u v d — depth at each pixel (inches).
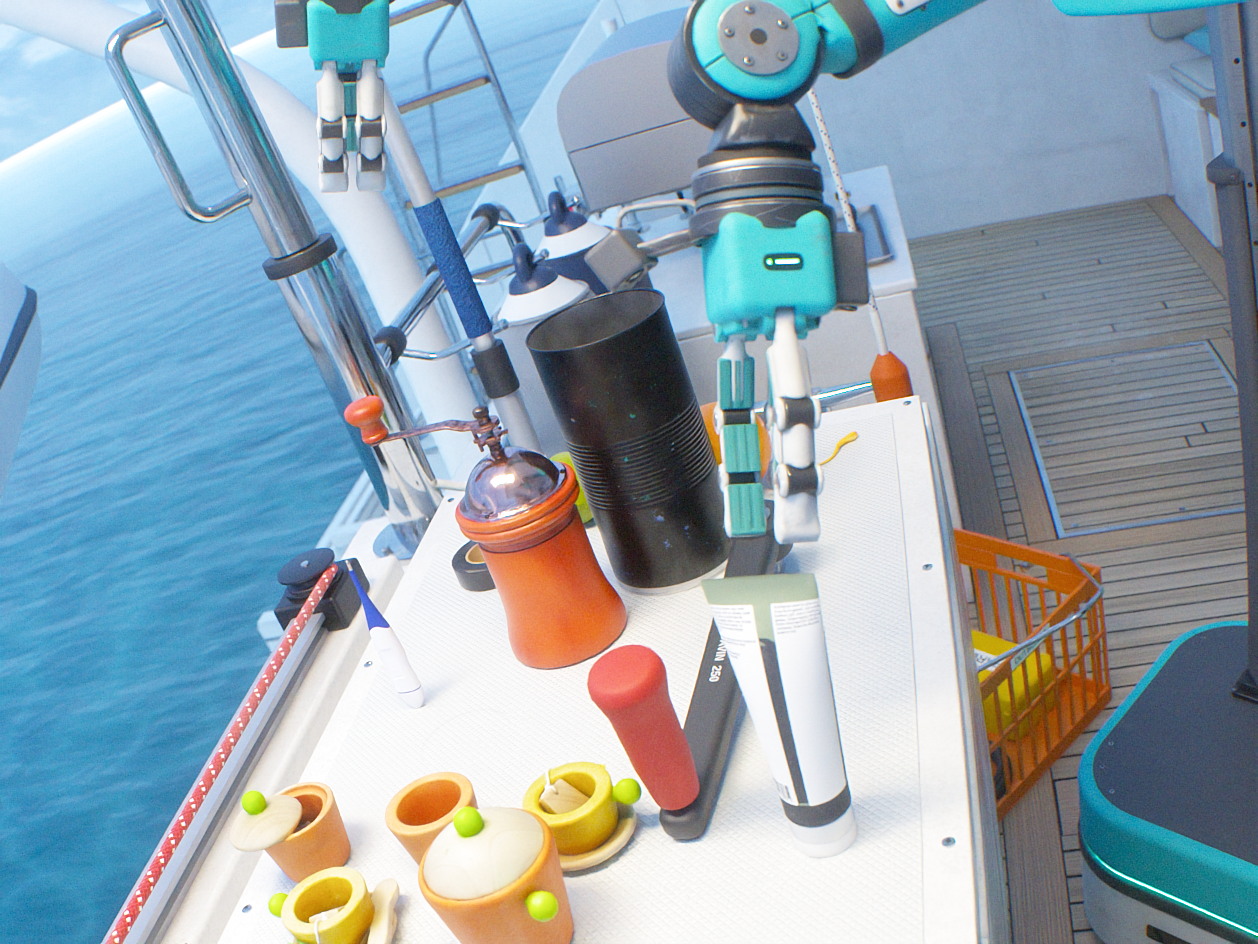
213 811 35.52
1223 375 91.40
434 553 43.31
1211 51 35.41
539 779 28.46
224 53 37.65
